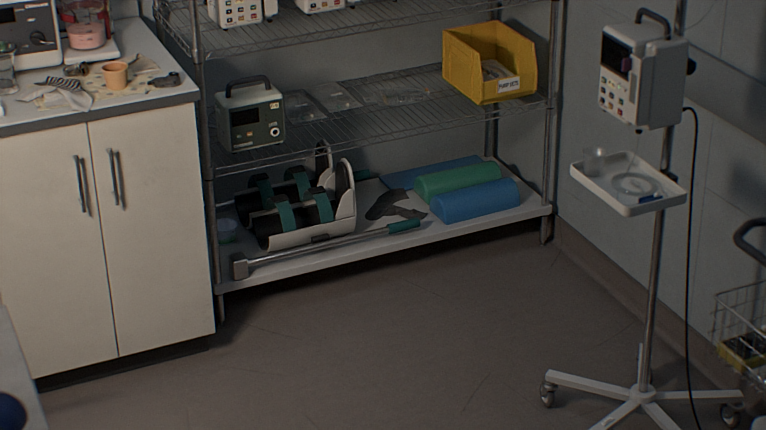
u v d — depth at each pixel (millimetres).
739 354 2786
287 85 4382
